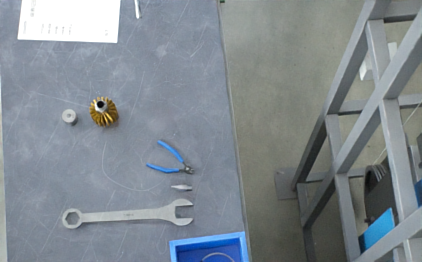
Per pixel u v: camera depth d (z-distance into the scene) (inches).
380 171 116.40
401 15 71.87
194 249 86.86
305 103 144.99
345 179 95.83
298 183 134.02
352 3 150.43
